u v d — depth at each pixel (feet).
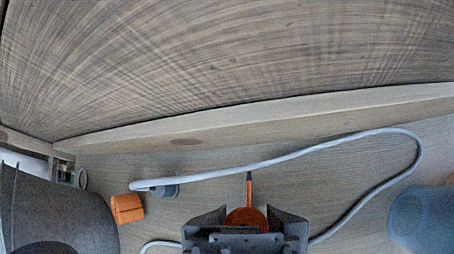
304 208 0.617
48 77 0.294
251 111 0.502
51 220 0.435
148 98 0.487
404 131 0.528
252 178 0.725
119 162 1.009
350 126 0.559
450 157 0.380
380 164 0.556
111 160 1.044
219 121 0.524
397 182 0.499
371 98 0.395
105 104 0.498
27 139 0.811
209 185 0.774
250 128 0.541
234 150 0.791
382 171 0.544
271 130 0.569
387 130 0.564
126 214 0.694
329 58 0.329
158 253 0.729
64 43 0.216
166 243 0.712
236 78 0.414
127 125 0.662
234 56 0.337
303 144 0.702
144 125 0.623
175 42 0.288
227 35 0.281
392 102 0.367
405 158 0.512
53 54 0.230
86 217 0.675
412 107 0.378
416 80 0.350
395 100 0.364
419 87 0.336
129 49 0.285
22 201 0.321
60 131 0.776
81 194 0.789
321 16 0.226
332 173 0.624
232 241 0.317
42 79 0.292
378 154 0.572
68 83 0.346
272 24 0.255
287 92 0.482
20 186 0.355
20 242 0.199
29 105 0.405
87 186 1.075
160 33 0.261
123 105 0.518
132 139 0.644
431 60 0.243
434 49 0.203
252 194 0.703
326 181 0.623
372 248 0.446
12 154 0.729
